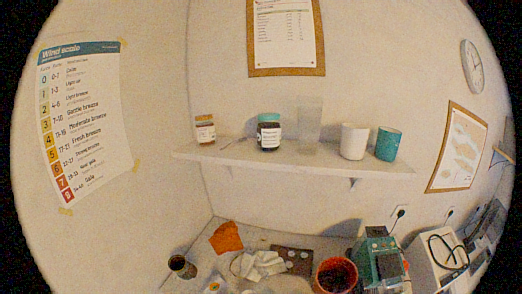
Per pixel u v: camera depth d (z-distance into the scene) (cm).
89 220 17.5
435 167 35.4
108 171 26.7
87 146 19.6
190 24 44.9
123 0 12.8
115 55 21.8
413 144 38.2
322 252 58.2
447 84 21.5
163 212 48.4
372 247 35.0
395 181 46.0
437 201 38.8
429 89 27.7
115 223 26.6
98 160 23.3
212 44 47.1
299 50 40.0
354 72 38.1
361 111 42.2
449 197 34.1
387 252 30.7
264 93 50.0
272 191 65.2
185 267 41.6
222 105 56.3
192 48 49.6
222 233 71.7
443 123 28.6
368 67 35.6
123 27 19.5
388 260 26.8
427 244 33.8
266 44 41.9
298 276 48.0
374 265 28.3
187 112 60.2
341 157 37.8
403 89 33.2
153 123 43.3
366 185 51.1
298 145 47.8
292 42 39.5
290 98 48.2
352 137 33.3
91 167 20.9
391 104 37.2
